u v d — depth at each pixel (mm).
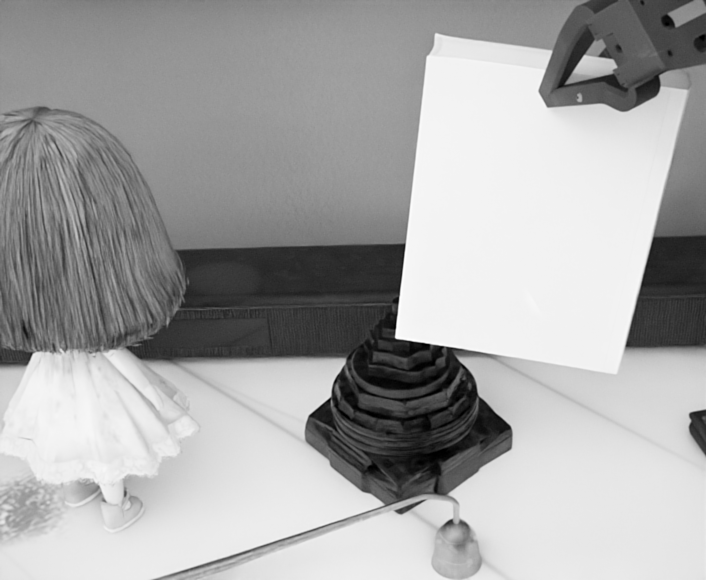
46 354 774
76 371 769
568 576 799
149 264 719
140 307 717
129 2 997
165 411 799
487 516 845
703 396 940
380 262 994
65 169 679
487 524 839
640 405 934
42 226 676
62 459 772
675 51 533
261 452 906
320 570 811
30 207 674
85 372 770
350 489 871
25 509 865
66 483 854
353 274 982
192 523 850
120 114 1054
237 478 885
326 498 865
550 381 961
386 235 1119
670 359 979
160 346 978
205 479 885
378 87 1035
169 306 737
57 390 772
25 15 1005
